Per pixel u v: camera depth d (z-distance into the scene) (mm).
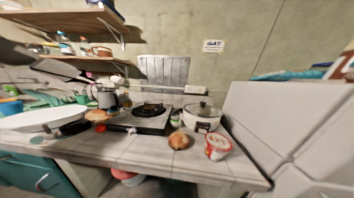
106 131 407
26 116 399
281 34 508
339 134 177
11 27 544
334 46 501
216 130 467
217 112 429
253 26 509
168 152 311
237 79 633
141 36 598
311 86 226
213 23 525
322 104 204
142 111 514
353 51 236
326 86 202
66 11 417
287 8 464
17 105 486
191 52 600
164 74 677
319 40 499
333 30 476
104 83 729
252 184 232
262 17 489
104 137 367
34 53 273
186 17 529
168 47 605
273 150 297
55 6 589
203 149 333
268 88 340
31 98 829
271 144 302
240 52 566
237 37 538
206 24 531
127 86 763
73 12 419
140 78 711
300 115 239
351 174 179
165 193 583
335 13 451
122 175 494
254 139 371
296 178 230
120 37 612
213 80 656
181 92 717
